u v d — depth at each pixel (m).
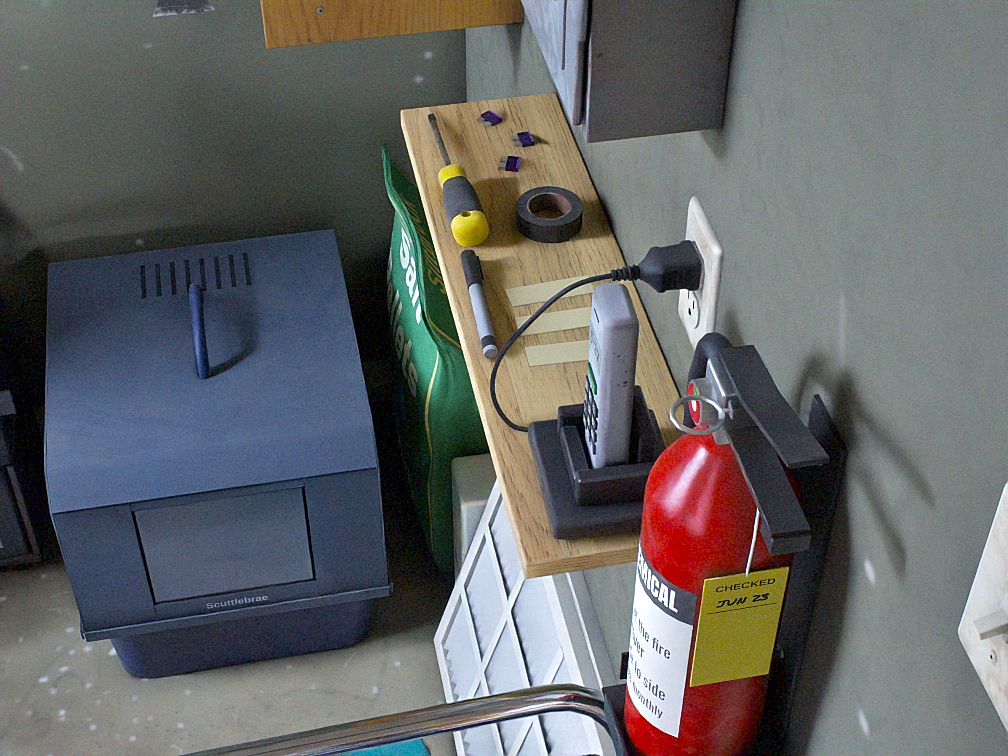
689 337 1.186
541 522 1.155
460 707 1.161
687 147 1.142
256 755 1.134
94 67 2.048
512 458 1.203
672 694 1.014
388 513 2.367
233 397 1.947
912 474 0.814
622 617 1.607
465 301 1.339
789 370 0.984
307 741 1.141
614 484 1.124
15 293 2.269
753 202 1.010
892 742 0.894
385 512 2.368
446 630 2.138
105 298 2.087
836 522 0.937
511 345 1.298
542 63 1.629
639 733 1.071
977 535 0.746
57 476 1.861
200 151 2.167
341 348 2.013
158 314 2.063
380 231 2.321
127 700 2.120
